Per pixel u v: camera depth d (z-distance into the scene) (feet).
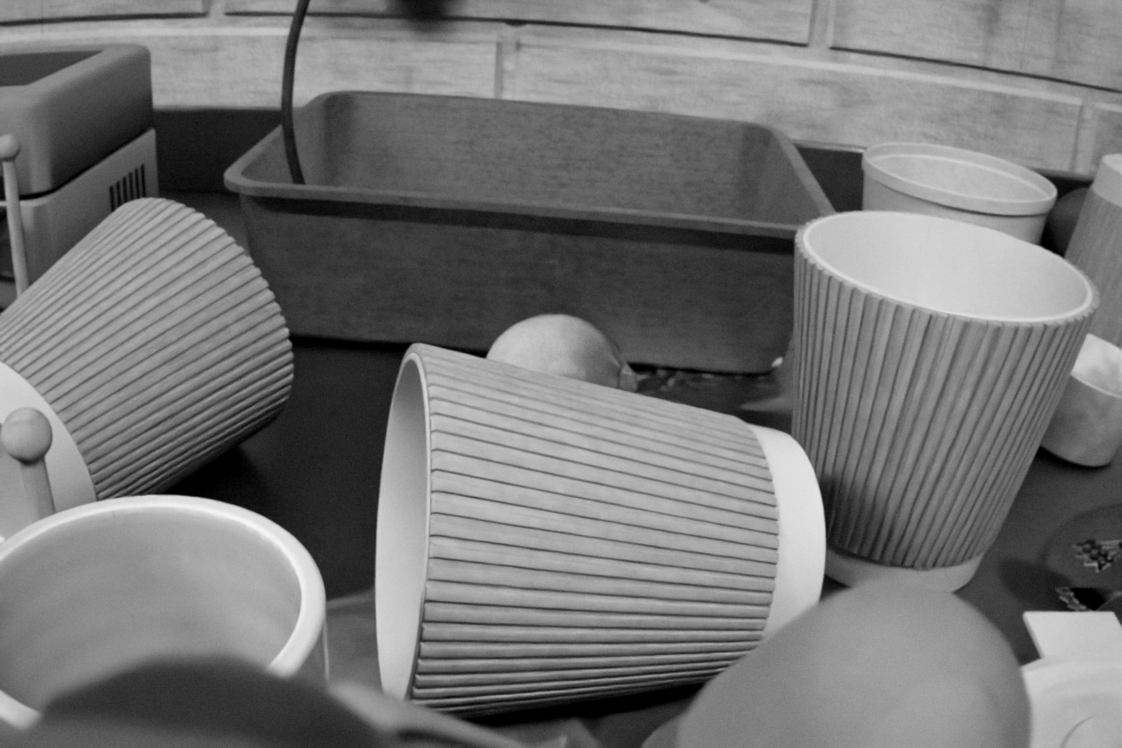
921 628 0.220
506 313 1.629
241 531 0.712
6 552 0.646
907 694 0.209
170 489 1.293
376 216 1.551
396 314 1.637
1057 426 1.452
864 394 1.075
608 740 0.974
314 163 1.981
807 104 2.310
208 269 1.192
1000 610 1.177
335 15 2.258
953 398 1.029
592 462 0.875
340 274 1.604
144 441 1.108
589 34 2.271
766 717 0.227
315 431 1.449
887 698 0.209
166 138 2.317
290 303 1.634
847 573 1.193
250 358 1.227
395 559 1.102
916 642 0.217
